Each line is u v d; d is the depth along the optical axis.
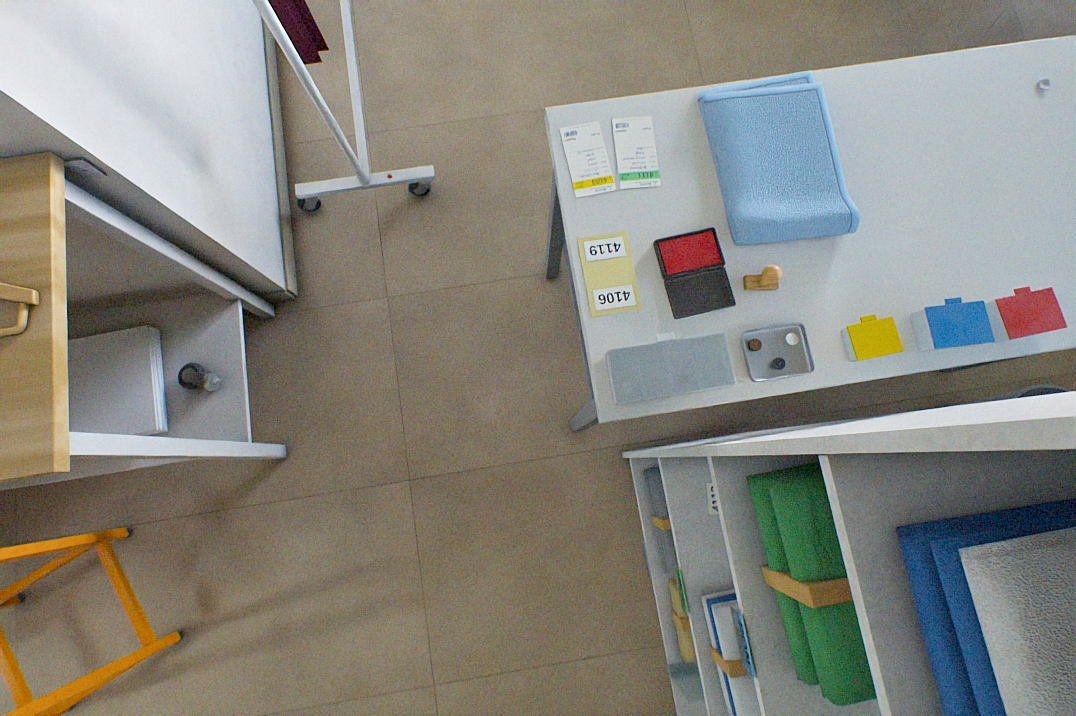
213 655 1.657
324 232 1.885
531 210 1.906
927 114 1.042
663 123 1.033
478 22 2.029
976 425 0.371
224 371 1.582
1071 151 1.032
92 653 1.654
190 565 1.699
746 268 0.986
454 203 1.908
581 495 1.746
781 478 0.826
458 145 1.945
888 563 0.556
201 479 1.743
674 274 0.974
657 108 1.038
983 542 0.482
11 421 0.879
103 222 1.100
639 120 1.032
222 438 1.550
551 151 1.039
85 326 1.600
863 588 0.551
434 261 1.872
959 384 1.819
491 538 1.721
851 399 1.807
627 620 1.685
